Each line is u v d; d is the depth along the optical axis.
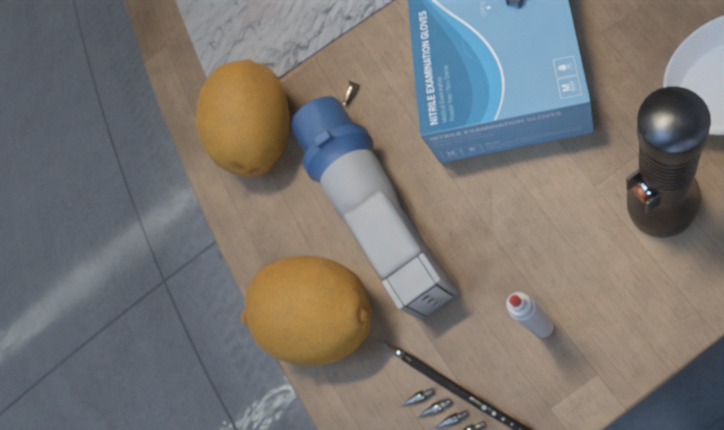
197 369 1.258
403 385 0.450
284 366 0.451
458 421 0.436
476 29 0.501
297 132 0.484
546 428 0.441
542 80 0.485
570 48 0.496
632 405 0.449
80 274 1.326
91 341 1.261
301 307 0.402
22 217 1.375
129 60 1.568
